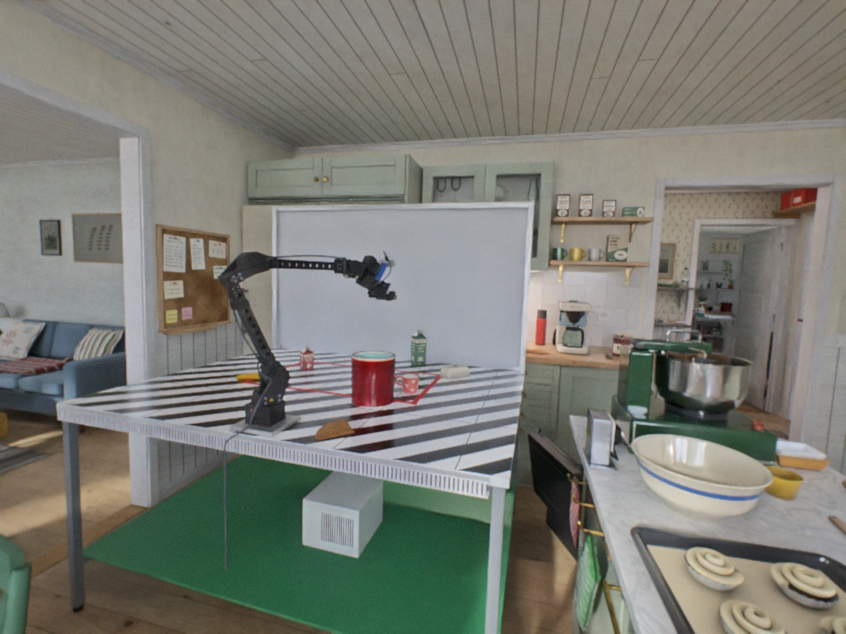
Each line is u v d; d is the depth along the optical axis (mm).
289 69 2108
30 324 3912
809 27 1630
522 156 2990
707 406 1142
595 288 2924
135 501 2291
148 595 1664
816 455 1117
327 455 1150
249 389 1749
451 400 1690
